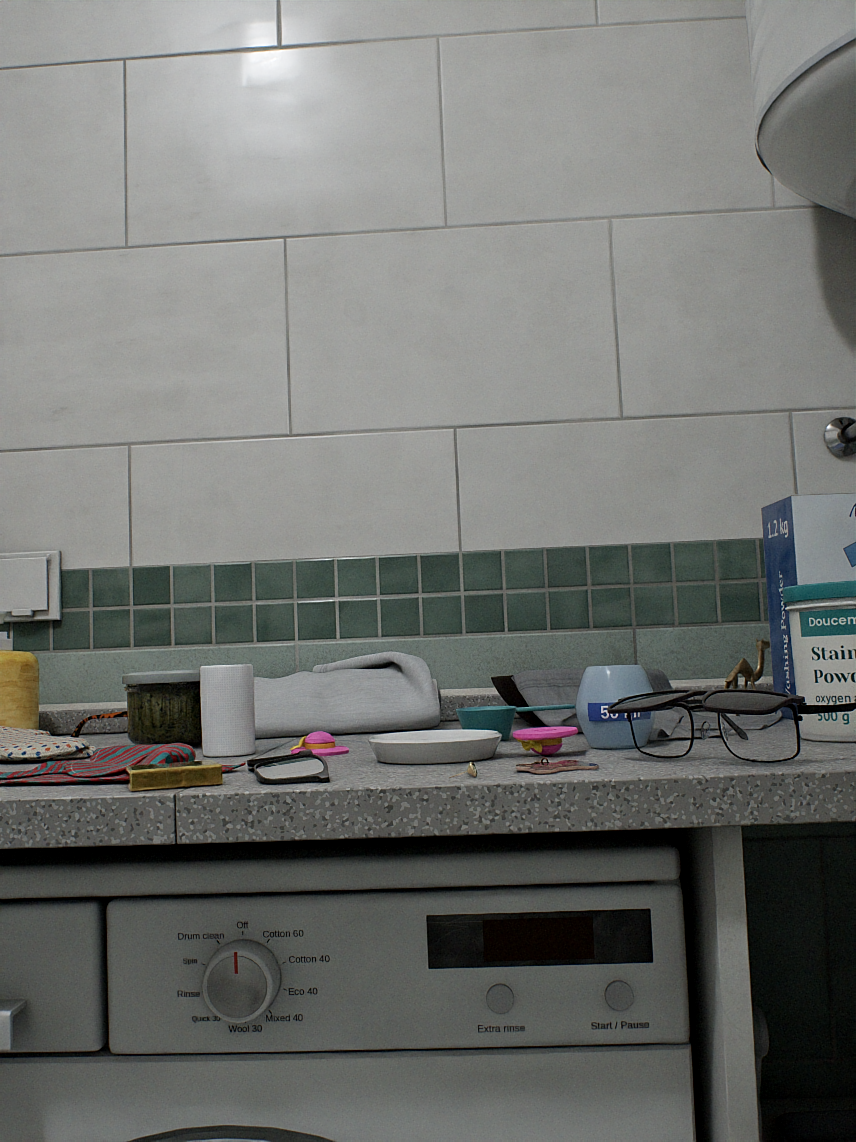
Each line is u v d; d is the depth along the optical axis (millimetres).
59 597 1267
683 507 1245
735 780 610
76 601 1274
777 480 1242
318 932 675
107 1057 682
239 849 725
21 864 698
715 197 1274
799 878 1202
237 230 1303
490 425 1265
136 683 957
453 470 1263
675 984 661
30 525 1285
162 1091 676
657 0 1299
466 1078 666
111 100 1326
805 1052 1185
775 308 1259
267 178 1306
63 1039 678
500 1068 666
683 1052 661
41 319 1306
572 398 1263
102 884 687
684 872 721
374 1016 669
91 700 1263
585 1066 663
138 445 1286
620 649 1235
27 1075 681
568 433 1259
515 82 1300
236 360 1289
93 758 803
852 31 913
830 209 1266
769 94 1026
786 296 1260
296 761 694
